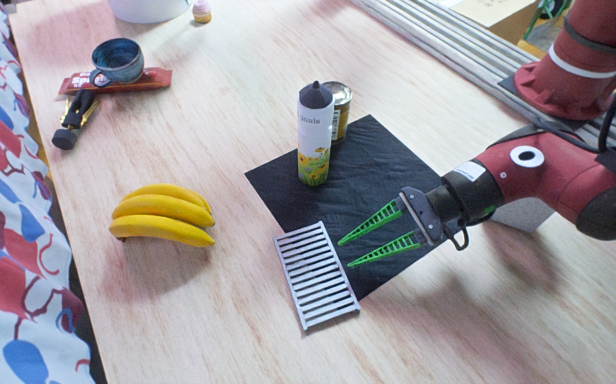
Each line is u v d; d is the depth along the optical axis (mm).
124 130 769
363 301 543
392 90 856
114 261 582
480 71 843
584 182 377
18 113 755
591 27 623
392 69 908
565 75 702
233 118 794
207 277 566
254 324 521
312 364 489
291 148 738
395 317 528
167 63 922
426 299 545
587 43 641
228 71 901
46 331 416
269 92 850
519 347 503
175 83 870
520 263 582
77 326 779
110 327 518
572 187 389
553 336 512
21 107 777
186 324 521
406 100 833
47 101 828
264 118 794
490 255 590
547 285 559
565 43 680
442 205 492
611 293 551
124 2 987
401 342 507
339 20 1058
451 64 906
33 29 1022
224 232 616
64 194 664
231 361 491
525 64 827
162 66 913
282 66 915
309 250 594
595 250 596
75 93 823
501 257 588
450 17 991
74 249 595
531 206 566
